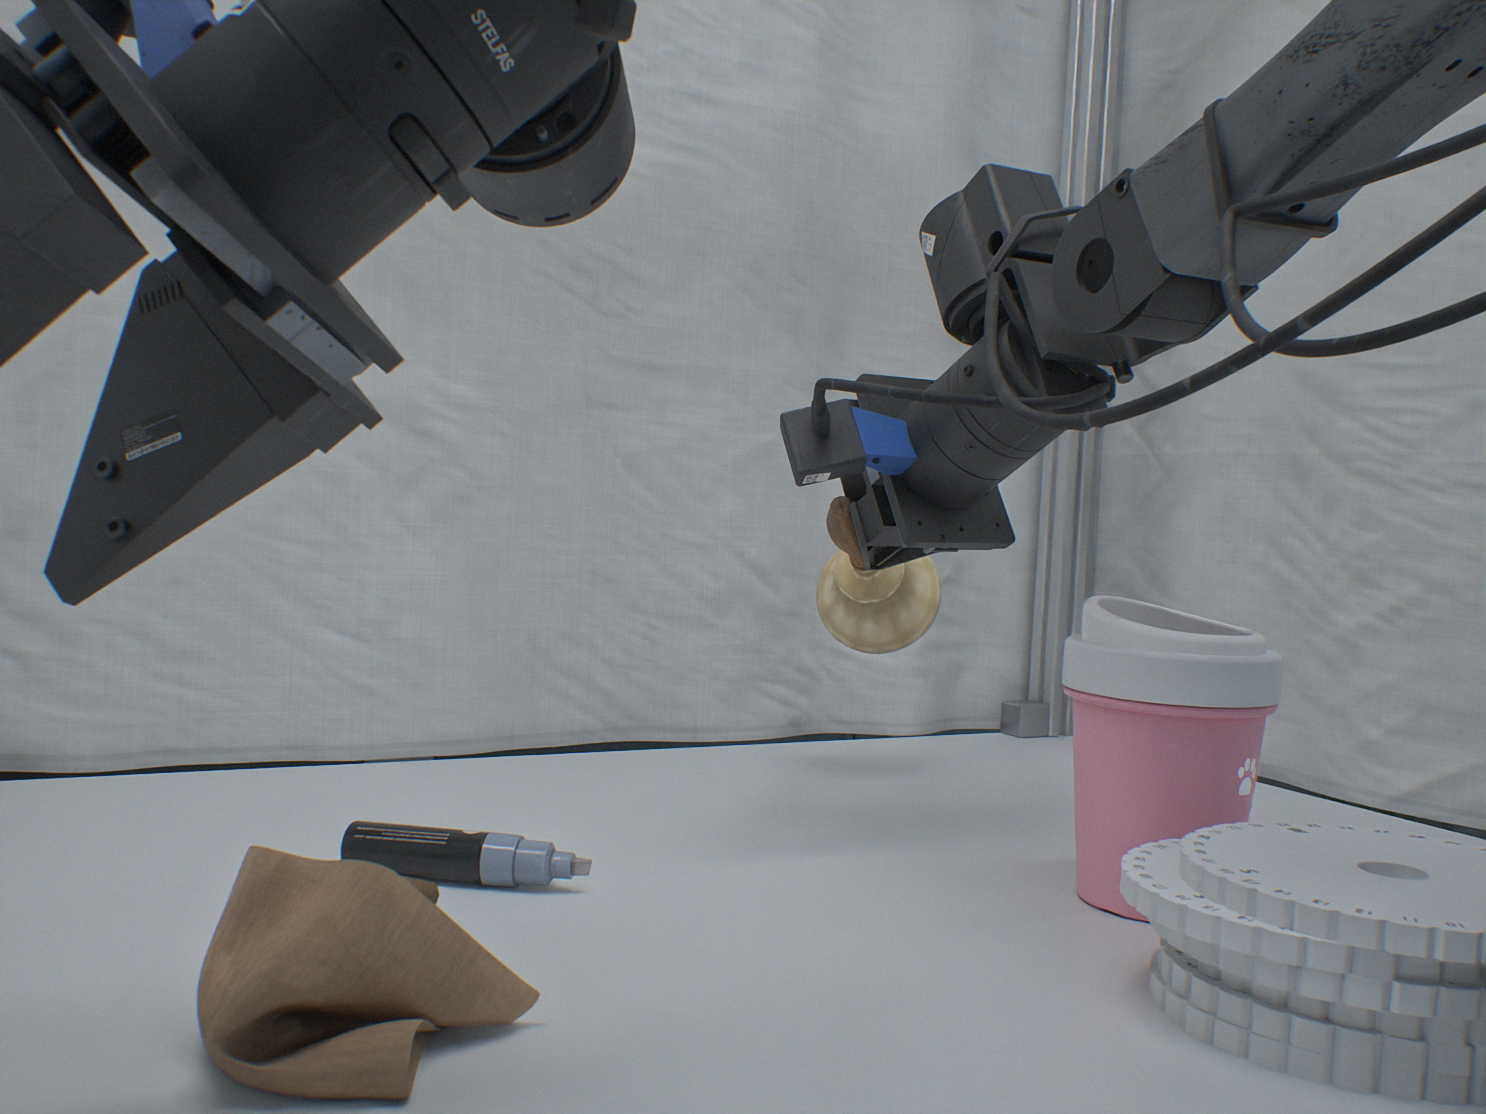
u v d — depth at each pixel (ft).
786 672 3.506
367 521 2.937
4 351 0.956
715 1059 1.487
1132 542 3.755
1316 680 3.176
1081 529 3.751
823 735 5.659
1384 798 3.008
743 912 2.018
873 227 3.578
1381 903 1.520
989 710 3.825
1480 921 1.470
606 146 1.325
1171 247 1.834
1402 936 1.447
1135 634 2.059
